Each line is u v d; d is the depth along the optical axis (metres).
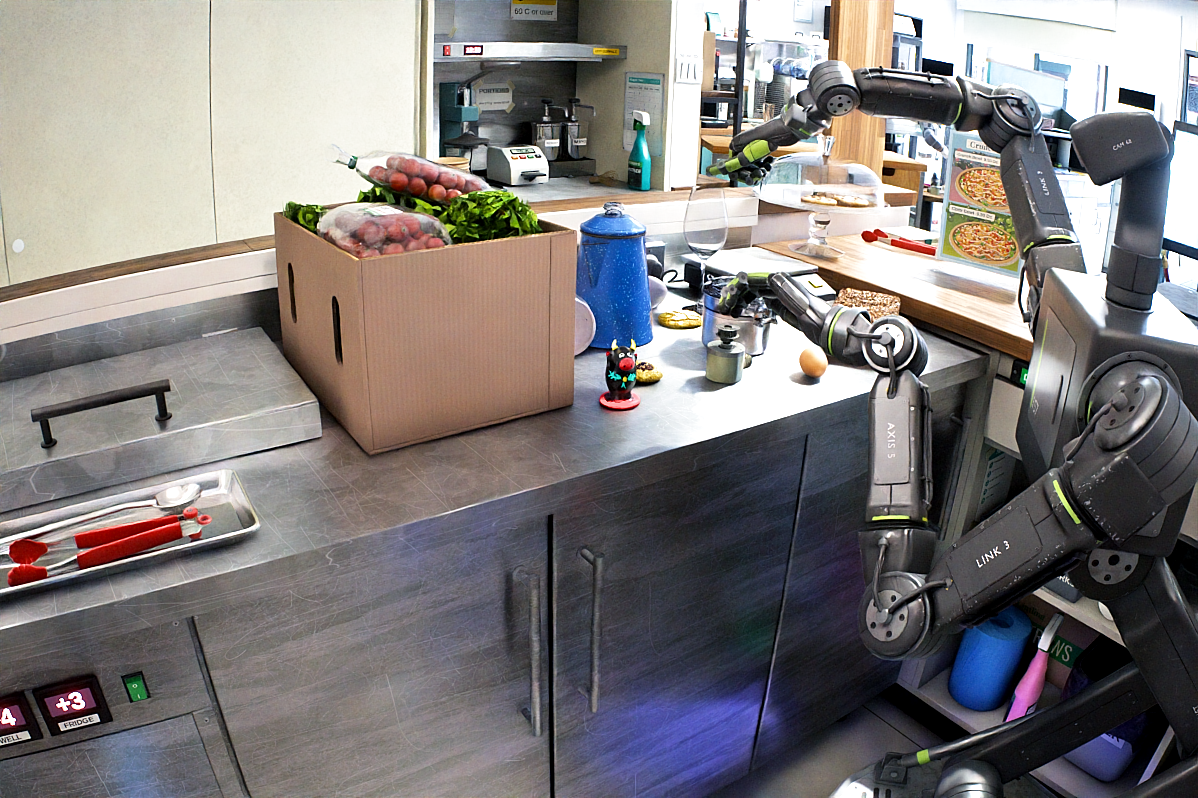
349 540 0.833
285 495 0.904
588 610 1.097
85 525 0.807
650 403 1.177
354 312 0.943
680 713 1.303
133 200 1.909
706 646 1.275
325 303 1.033
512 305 1.051
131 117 1.826
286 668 0.861
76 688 0.710
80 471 0.860
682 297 1.665
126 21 1.718
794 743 1.571
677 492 1.115
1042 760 1.201
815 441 1.251
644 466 1.033
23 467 0.813
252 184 2.093
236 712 0.840
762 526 1.247
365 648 0.914
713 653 1.292
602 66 3.025
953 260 1.790
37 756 0.718
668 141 2.827
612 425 1.107
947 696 1.734
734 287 1.030
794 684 1.478
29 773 0.709
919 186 3.741
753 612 1.314
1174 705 0.868
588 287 1.355
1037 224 1.058
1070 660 1.692
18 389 1.017
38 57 1.609
